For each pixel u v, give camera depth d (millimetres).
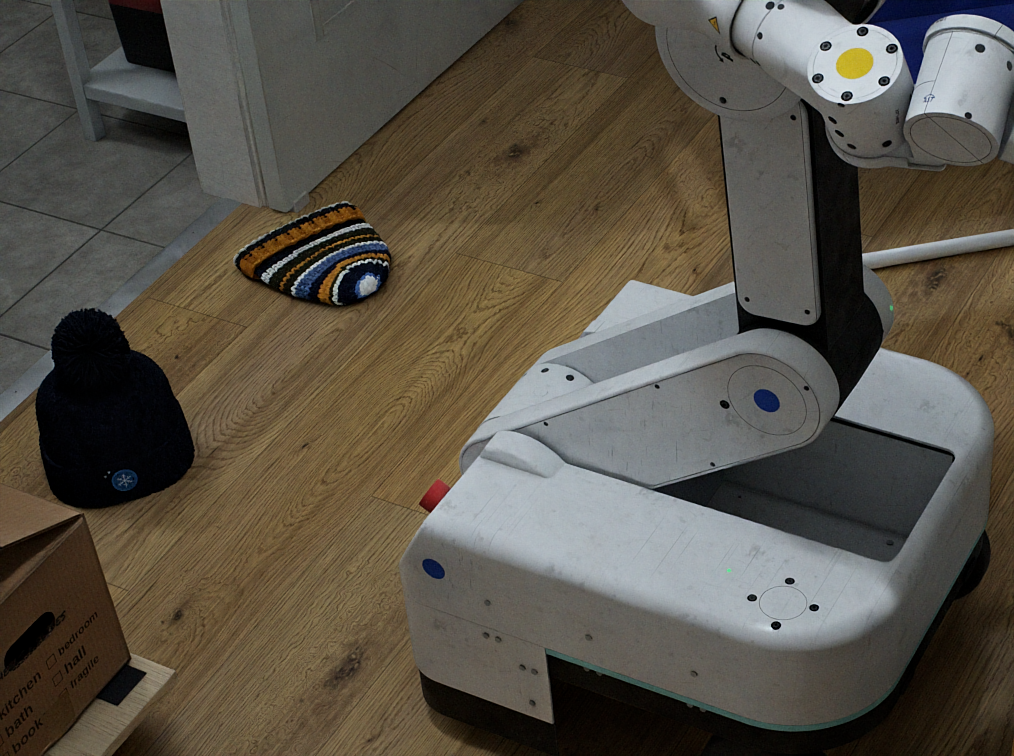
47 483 2876
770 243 2009
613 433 2240
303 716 2538
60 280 3239
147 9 3390
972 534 2363
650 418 2197
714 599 2139
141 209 3380
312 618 2663
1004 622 2623
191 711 2549
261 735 2517
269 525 2796
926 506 2379
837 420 2566
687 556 2187
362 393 3000
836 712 2184
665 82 3618
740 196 1986
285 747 2502
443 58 3641
